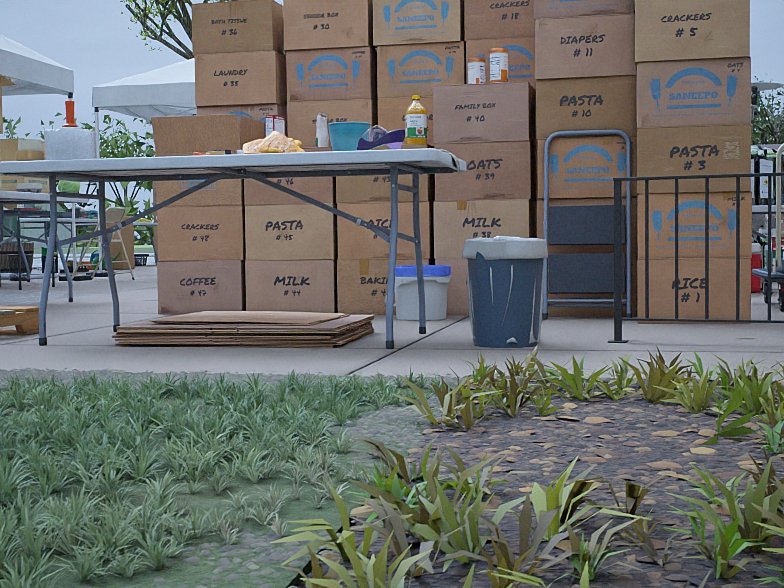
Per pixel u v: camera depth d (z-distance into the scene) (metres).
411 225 5.801
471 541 1.366
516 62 6.059
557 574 1.290
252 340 4.184
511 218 5.681
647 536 1.353
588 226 5.416
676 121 5.021
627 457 1.974
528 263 4.032
